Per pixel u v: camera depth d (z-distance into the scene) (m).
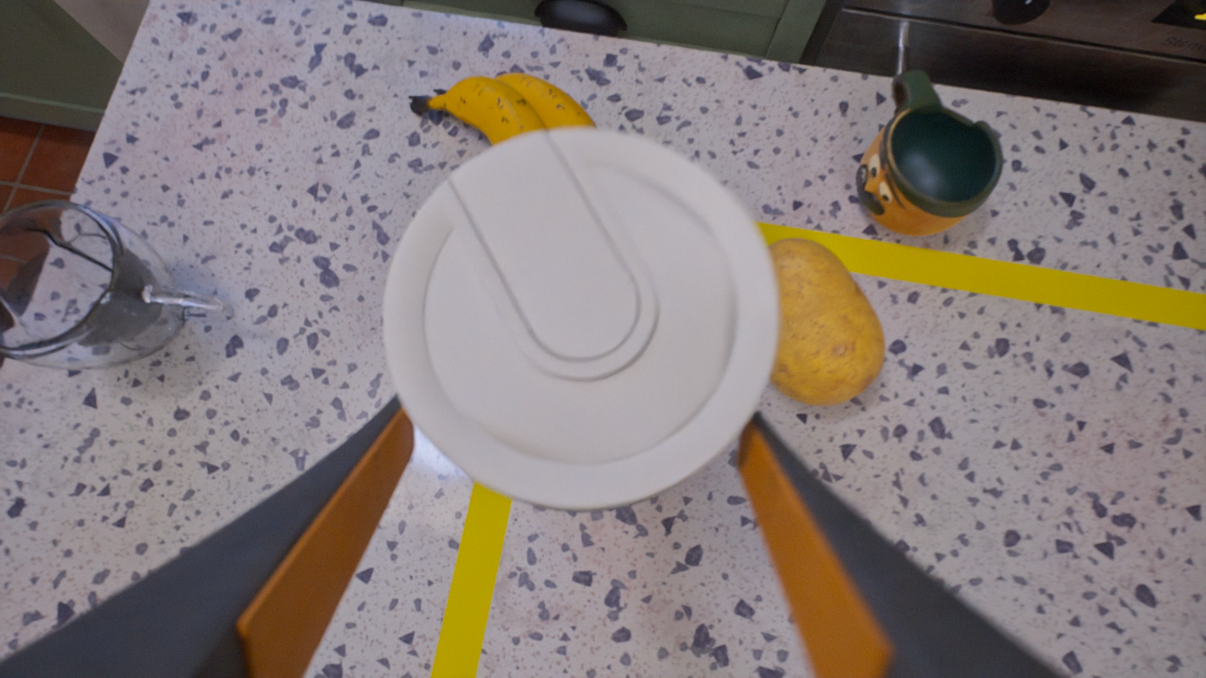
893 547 0.108
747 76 0.466
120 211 0.438
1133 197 0.443
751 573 0.382
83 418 0.404
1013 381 0.411
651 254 0.155
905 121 0.408
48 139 1.385
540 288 0.151
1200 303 0.424
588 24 0.684
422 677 0.368
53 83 1.092
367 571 0.382
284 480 0.395
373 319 0.420
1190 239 0.435
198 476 0.395
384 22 0.477
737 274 0.153
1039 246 0.434
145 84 0.463
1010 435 0.403
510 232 0.154
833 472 0.397
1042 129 0.456
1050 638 0.374
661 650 0.371
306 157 0.449
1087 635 0.374
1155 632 0.375
